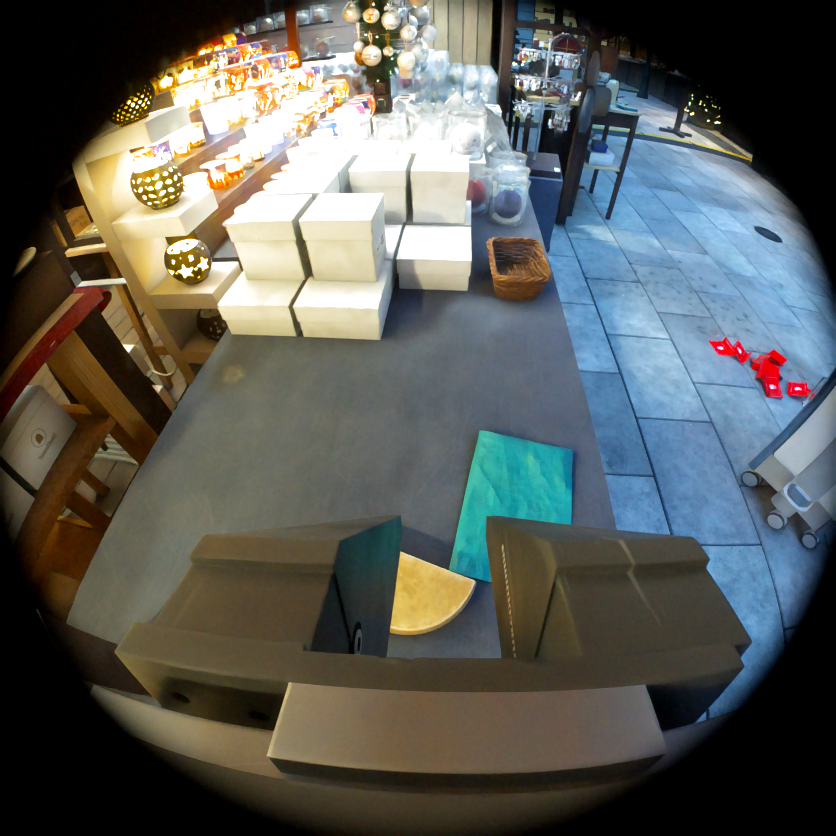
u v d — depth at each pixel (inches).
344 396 21.22
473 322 25.42
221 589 2.15
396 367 22.69
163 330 29.82
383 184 27.99
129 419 24.32
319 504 16.98
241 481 17.78
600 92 85.77
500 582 4.34
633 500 55.06
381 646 3.86
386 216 30.03
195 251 25.89
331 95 55.39
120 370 32.82
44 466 19.56
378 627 3.71
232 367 22.95
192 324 32.92
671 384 70.43
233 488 17.53
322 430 19.69
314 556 2.29
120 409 23.48
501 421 19.91
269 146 40.31
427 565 14.03
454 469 18.06
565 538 2.51
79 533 44.76
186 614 1.99
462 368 22.55
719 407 66.56
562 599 2.08
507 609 3.83
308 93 51.46
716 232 117.69
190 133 33.18
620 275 96.23
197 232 28.66
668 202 133.51
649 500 54.96
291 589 2.16
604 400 67.99
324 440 19.27
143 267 26.26
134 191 21.61
